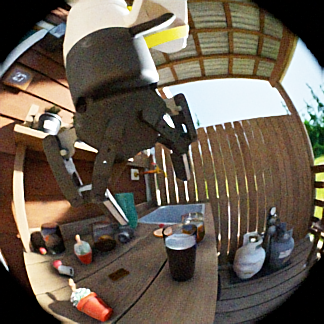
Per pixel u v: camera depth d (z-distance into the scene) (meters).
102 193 0.077
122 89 0.064
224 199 0.887
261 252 0.450
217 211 0.895
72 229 0.320
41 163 0.289
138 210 0.799
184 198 1.046
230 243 0.771
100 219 0.477
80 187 0.077
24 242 0.090
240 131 0.894
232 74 1.044
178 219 0.894
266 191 0.713
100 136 0.069
